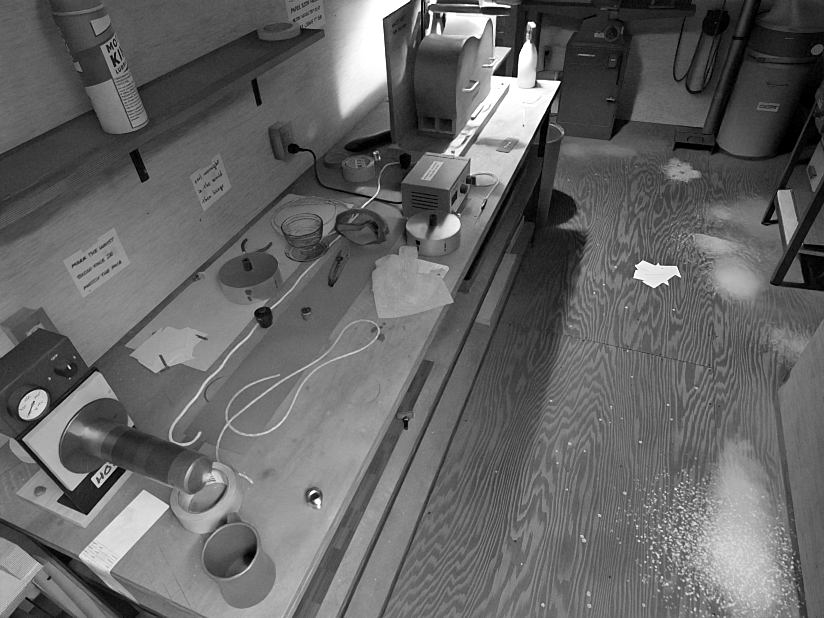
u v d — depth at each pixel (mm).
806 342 2338
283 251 1518
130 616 1486
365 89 2197
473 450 2015
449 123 1992
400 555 1597
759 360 2275
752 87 3342
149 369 1202
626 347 2368
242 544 836
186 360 1201
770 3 3390
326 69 1893
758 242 2895
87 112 1090
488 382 2258
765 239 2912
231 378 1167
